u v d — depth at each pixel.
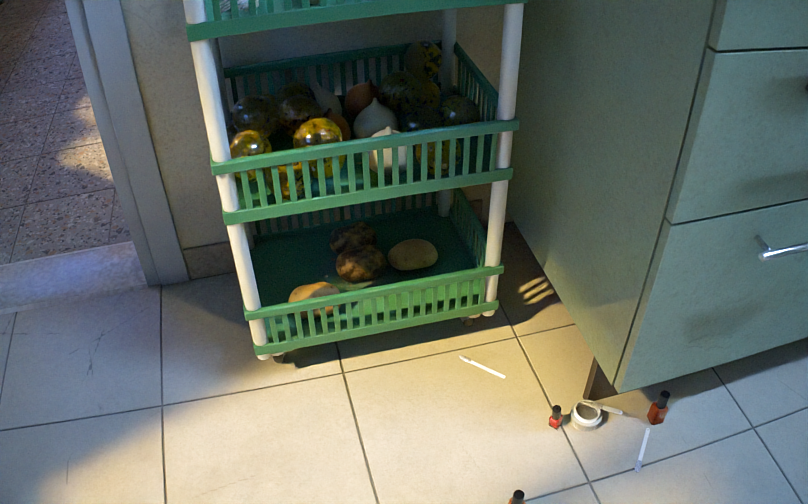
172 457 1.084
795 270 0.966
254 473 1.065
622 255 0.956
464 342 1.278
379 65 1.186
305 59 1.140
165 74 1.126
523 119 1.227
